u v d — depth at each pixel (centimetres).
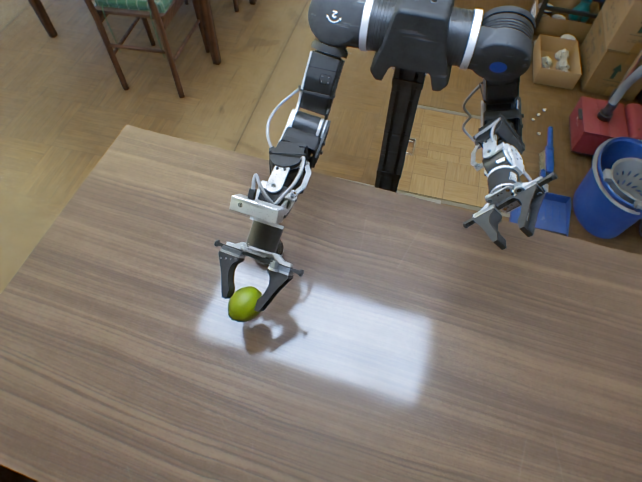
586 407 80.4
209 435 78.1
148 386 82.4
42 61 257.9
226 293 78.9
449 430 78.5
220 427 78.8
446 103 238.6
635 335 87.4
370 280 93.8
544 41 256.7
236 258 79.0
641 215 175.4
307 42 265.9
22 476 118.4
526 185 73.2
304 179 78.6
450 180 211.2
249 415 79.8
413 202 104.3
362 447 77.1
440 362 84.8
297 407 80.6
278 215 70.7
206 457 76.2
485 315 89.7
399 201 104.5
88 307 90.6
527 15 74.9
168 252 97.3
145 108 236.7
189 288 92.9
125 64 255.8
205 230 100.3
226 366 84.4
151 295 92.0
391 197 105.1
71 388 82.1
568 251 97.5
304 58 258.1
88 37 269.5
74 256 96.8
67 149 221.6
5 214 201.1
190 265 95.7
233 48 263.0
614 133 202.0
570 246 98.1
